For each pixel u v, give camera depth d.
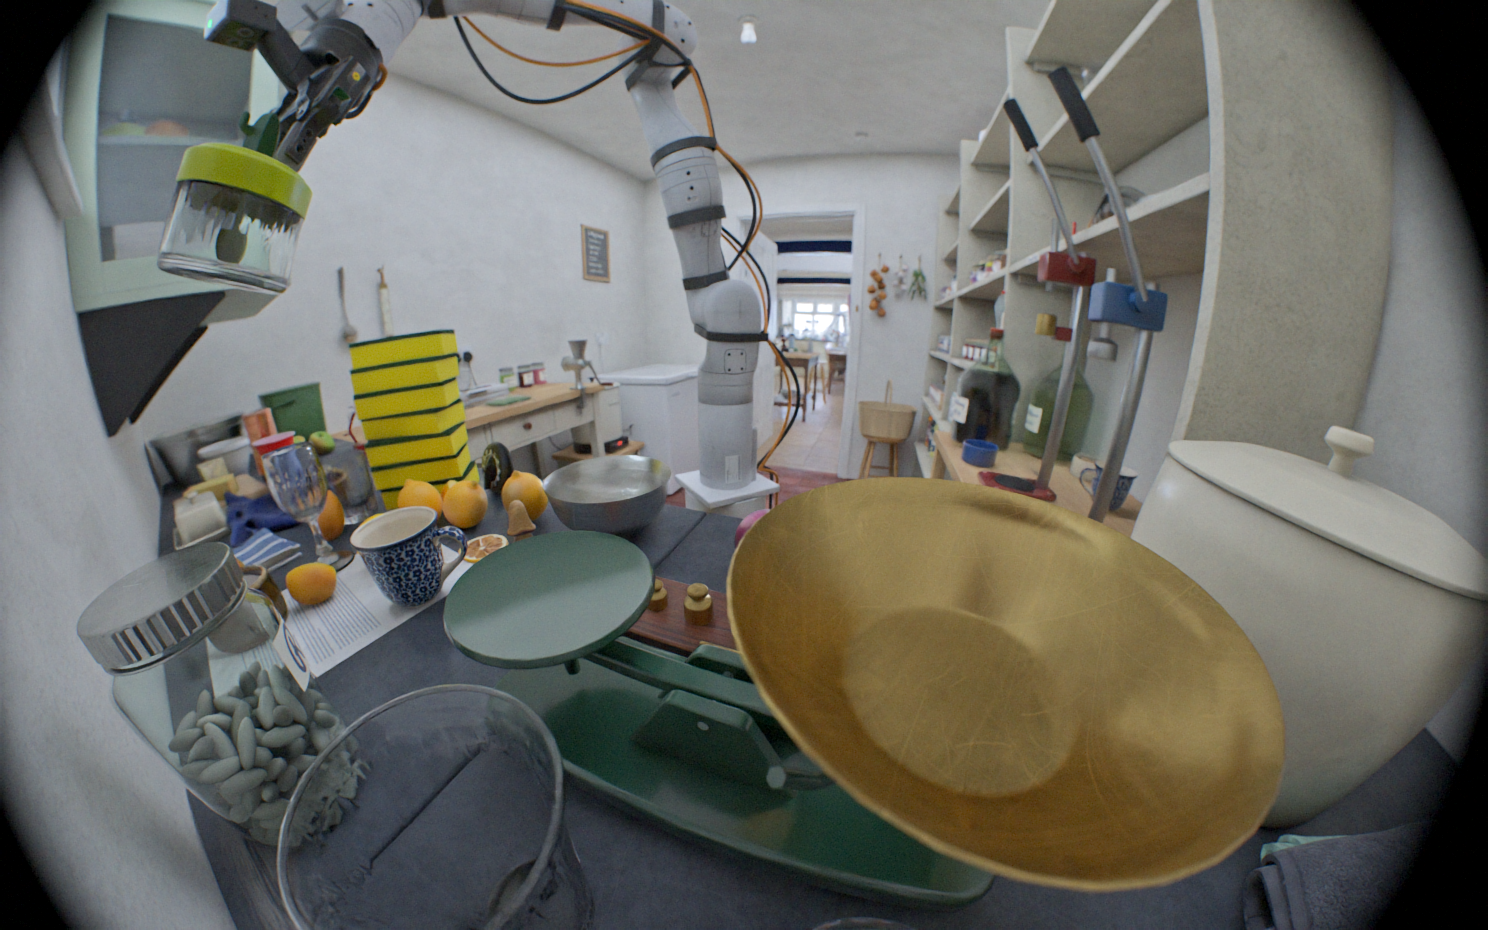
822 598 0.164
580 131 1.886
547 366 2.319
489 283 1.798
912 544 0.192
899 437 2.527
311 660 0.246
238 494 0.543
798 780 0.101
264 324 0.890
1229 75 0.135
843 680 0.142
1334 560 0.075
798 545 0.171
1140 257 0.483
